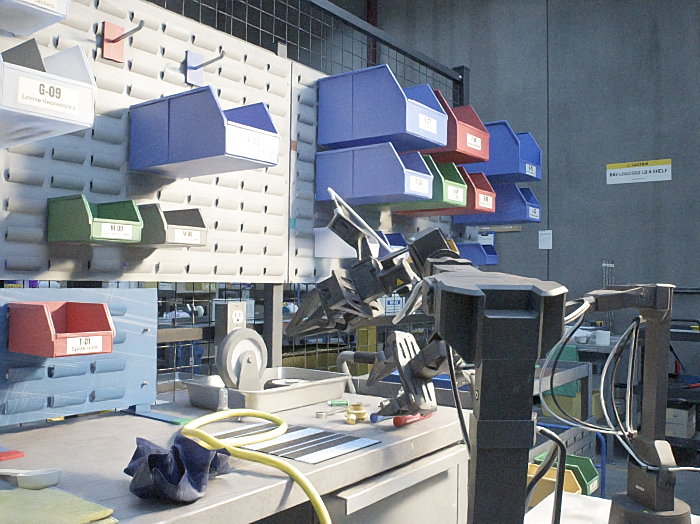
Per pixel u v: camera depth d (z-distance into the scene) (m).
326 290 0.816
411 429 1.136
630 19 6.377
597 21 6.572
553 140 6.814
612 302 1.044
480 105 7.328
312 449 0.985
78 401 1.112
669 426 4.130
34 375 1.049
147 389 1.233
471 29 7.423
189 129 1.172
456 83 2.589
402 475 1.039
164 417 1.185
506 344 0.480
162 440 1.031
